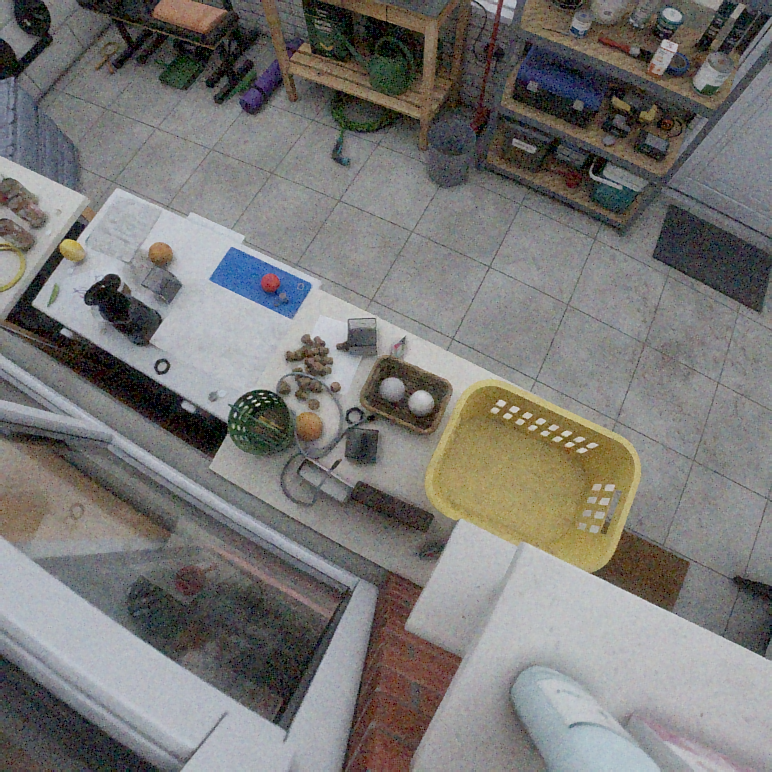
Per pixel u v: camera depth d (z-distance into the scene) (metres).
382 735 0.347
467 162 2.322
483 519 1.097
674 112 2.033
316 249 2.391
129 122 2.643
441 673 0.574
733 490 2.067
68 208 1.445
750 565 1.977
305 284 1.411
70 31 2.667
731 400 2.179
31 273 1.393
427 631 0.691
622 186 2.149
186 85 2.706
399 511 0.999
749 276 2.349
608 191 2.236
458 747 0.309
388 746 0.335
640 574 1.964
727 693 0.315
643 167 1.946
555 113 1.997
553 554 0.990
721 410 2.167
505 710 0.316
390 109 2.613
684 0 2.701
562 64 1.852
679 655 0.323
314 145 2.566
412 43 2.245
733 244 2.396
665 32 1.586
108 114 2.665
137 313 1.249
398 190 2.481
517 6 1.559
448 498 1.193
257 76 2.719
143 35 2.795
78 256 1.404
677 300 2.317
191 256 1.445
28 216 1.365
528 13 1.659
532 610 0.334
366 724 0.378
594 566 0.944
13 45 2.409
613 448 1.049
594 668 0.322
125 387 2.065
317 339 1.283
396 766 0.312
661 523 2.035
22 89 2.121
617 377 2.213
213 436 2.149
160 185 2.513
